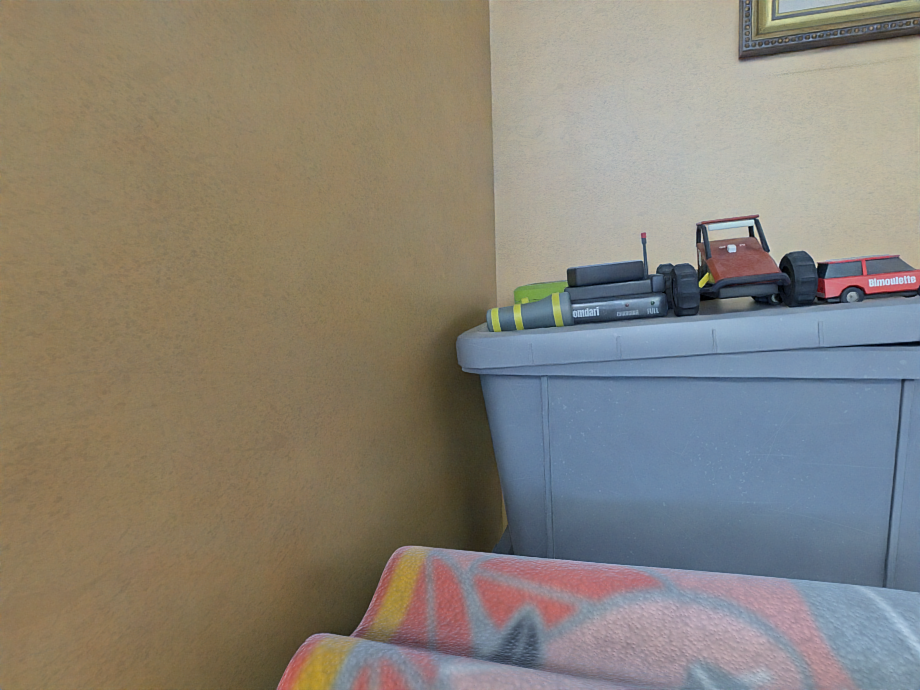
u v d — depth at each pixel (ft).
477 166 3.229
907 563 1.984
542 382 2.194
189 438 1.102
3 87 0.778
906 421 1.872
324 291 1.595
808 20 2.998
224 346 1.199
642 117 3.344
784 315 1.881
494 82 3.566
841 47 3.039
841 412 1.940
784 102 3.135
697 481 2.122
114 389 0.942
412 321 2.243
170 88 1.062
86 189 0.896
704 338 1.951
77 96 0.882
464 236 2.963
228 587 1.206
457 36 2.865
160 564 1.032
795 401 1.973
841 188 3.095
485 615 1.380
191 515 1.106
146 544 1.003
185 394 1.093
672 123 3.302
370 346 1.877
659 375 2.026
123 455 0.958
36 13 0.822
